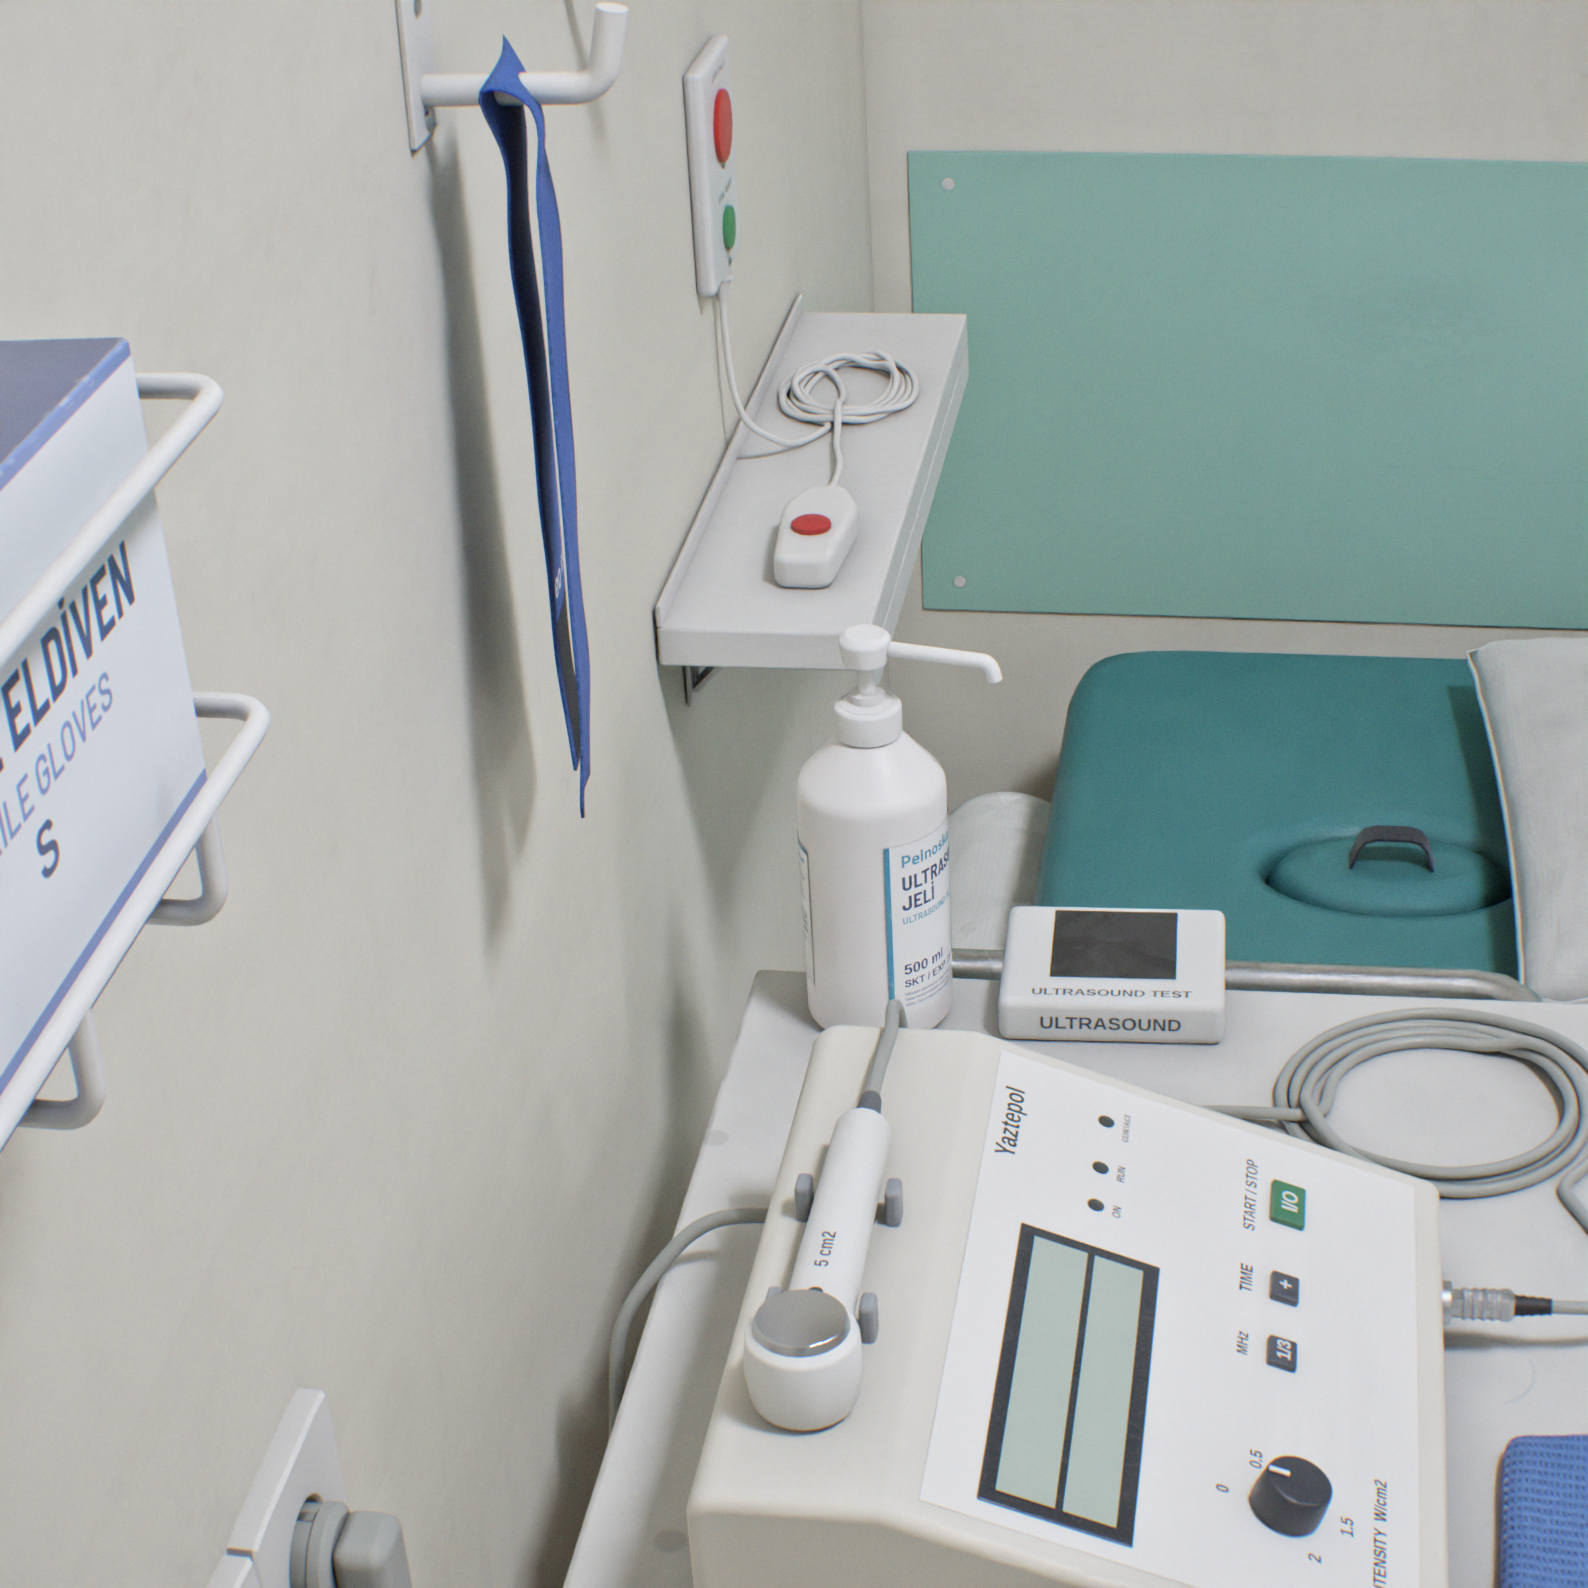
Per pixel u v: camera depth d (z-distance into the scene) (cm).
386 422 105.1
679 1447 120.1
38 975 58.6
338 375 99.6
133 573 63.1
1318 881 194.4
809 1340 102.1
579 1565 114.3
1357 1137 136.1
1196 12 209.7
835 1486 101.1
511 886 124.8
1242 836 199.5
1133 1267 114.6
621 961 146.3
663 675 153.8
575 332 132.3
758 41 173.7
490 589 119.9
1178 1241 116.9
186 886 87.3
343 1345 103.6
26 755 57.9
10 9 72.2
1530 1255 127.7
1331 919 189.8
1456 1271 127.1
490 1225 123.1
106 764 61.9
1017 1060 124.1
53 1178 78.0
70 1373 79.4
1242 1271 116.4
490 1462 124.1
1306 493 226.5
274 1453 95.6
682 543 157.3
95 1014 80.7
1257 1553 103.1
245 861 92.4
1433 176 212.5
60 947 59.7
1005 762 242.9
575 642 111.4
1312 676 219.2
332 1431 99.4
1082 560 232.5
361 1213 105.4
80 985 57.6
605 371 138.3
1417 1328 116.5
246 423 90.9
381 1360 108.2
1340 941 187.4
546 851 130.6
